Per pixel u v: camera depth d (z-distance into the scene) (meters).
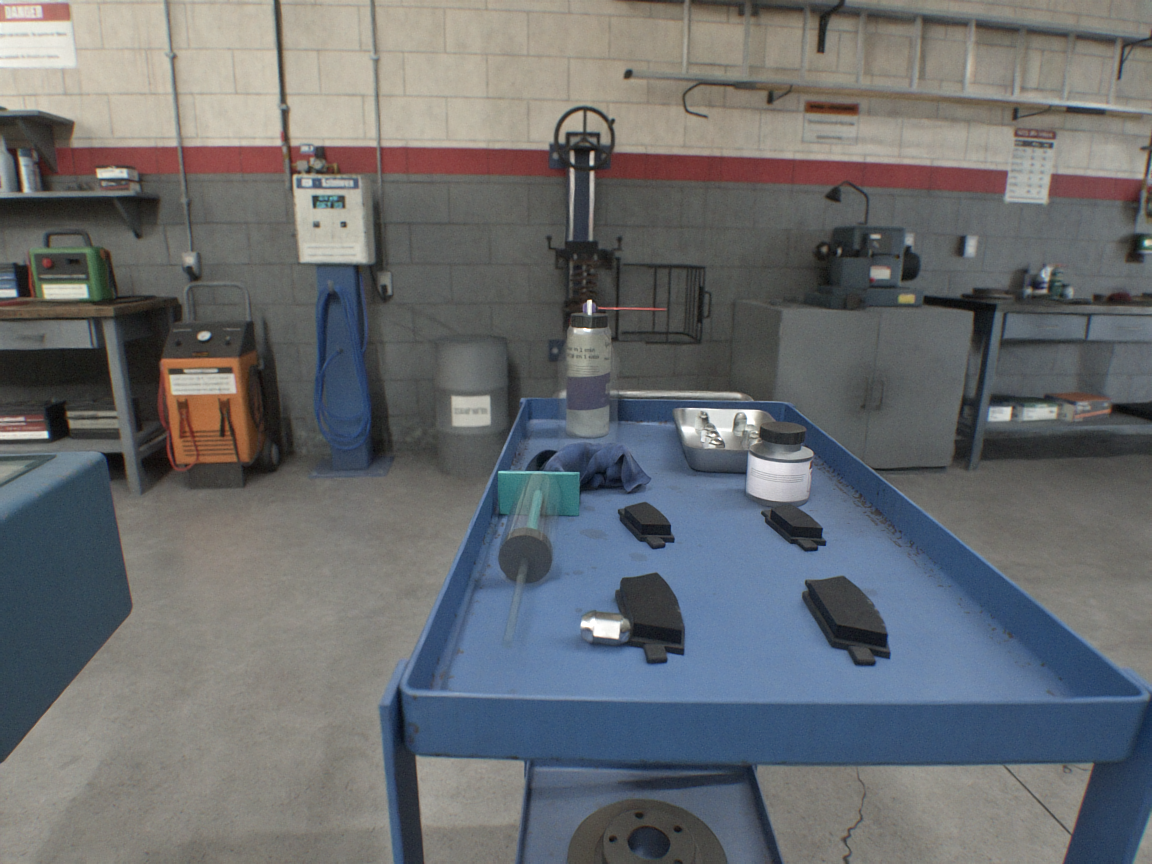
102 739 1.509
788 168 3.595
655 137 3.478
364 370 3.234
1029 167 3.741
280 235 3.393
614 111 3.422
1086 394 3.838
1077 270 3.942
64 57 3.062
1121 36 3.451
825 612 0.501
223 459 3.103
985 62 3.561
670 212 3.587
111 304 2.863
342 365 3.268
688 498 0.768
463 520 2.821
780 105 3.505
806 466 0.734
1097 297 3.799
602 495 0.775
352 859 1.227
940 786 1.408
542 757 0.370
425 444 3.765
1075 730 0.359
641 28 3.331
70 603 0.638
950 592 0.556
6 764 1.415
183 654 1.849
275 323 3.503
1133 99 3.706
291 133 3.275
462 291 3.571
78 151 3.178
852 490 0.792
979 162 3.703
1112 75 3.518
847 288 3.185
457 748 0.370
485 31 3.256
